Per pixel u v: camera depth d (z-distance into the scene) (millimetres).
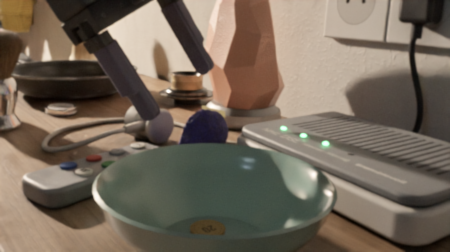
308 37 573
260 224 289
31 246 271
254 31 510
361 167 316
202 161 319
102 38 360
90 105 637
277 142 370
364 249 279
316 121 434
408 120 478
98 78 639
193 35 432
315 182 274
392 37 471
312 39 568
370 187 293
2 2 1328
